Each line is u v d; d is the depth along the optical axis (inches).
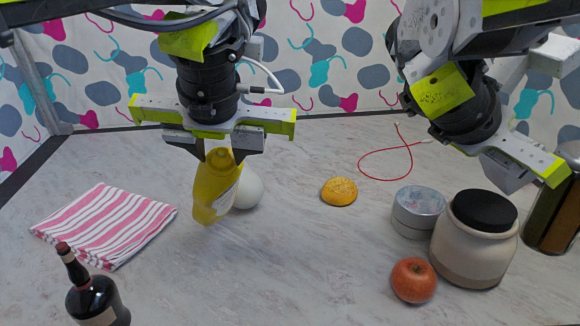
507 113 13.98
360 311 19.67
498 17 7.96
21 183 32.01
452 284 20.87
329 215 26.50
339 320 19.28
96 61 36.55
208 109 13.30
